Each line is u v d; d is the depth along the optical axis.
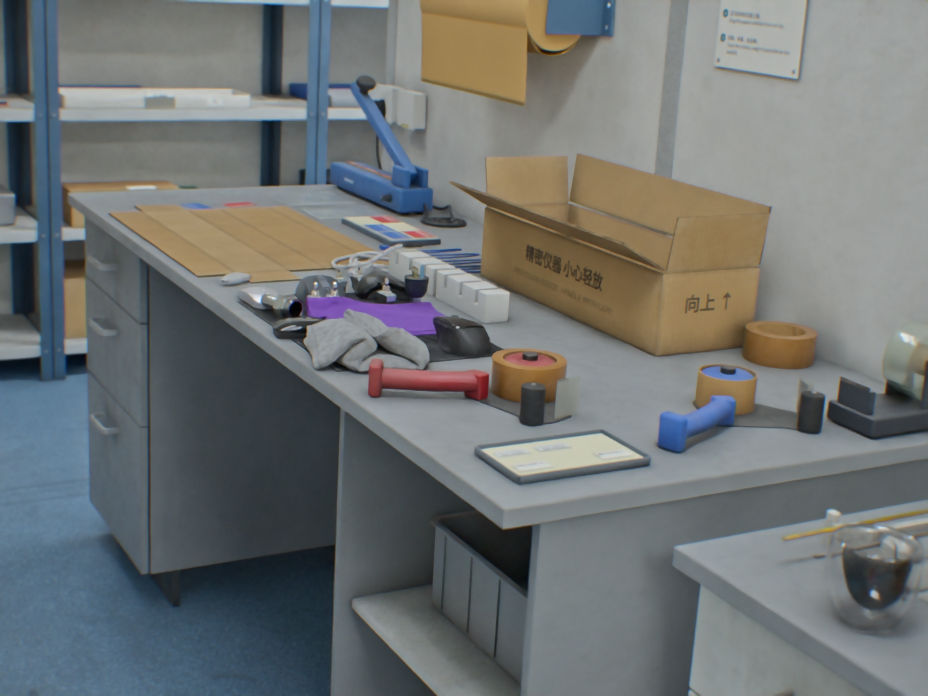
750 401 1.932
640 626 1.720
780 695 1.498
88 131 4.912
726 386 1.914
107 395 3.205
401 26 3.441
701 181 2.473
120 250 3.005
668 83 2.529
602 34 2.689
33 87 4.784
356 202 3.326
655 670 1.752
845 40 2.142
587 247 2.330
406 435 1.775
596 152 2.750
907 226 2.063
